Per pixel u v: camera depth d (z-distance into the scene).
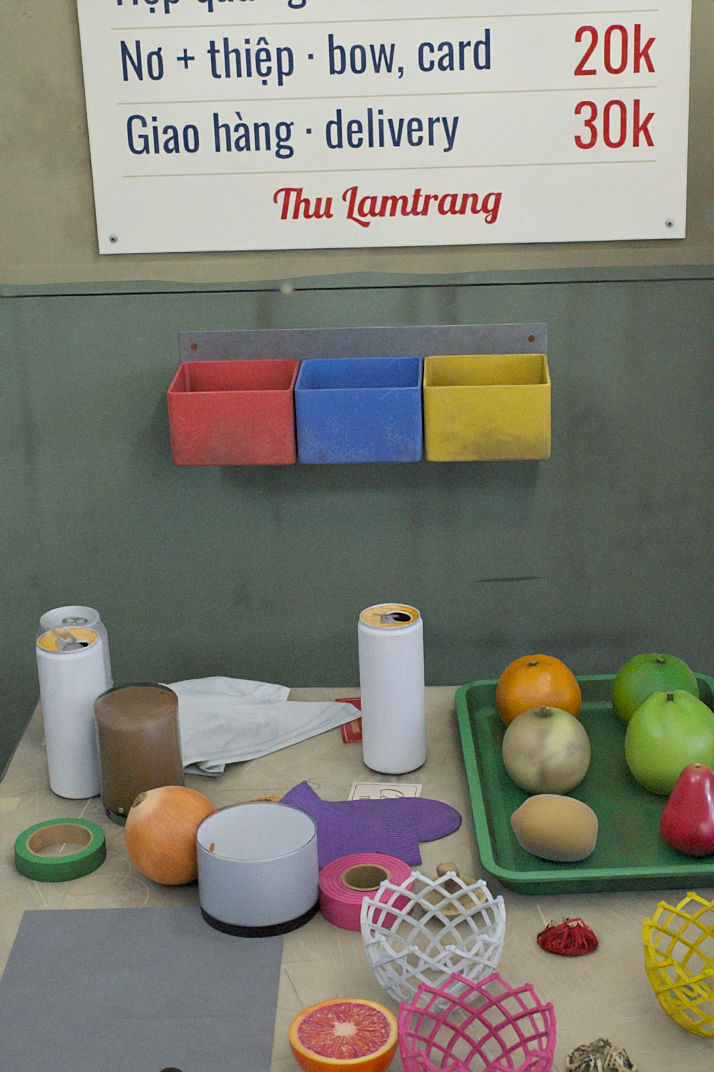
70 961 1.457
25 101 1.798
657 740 1.616
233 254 1.841
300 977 1.426
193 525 1.942
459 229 1.813
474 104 1.770
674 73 1.751
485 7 1.738
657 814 1.624
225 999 1.403
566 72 1.755
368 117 1.779
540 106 1.768
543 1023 1.362
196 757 1.725
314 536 1.940
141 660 2.000
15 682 2.017
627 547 1.927
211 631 1.984
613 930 1.469
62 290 1.860
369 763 1.719
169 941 1.477
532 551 1.934
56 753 1.679
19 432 1.915
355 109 1.777
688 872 1.493
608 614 1.954
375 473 1.912
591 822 1.537
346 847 1.592
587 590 1.946
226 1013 1.387
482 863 1.516
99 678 1.666
